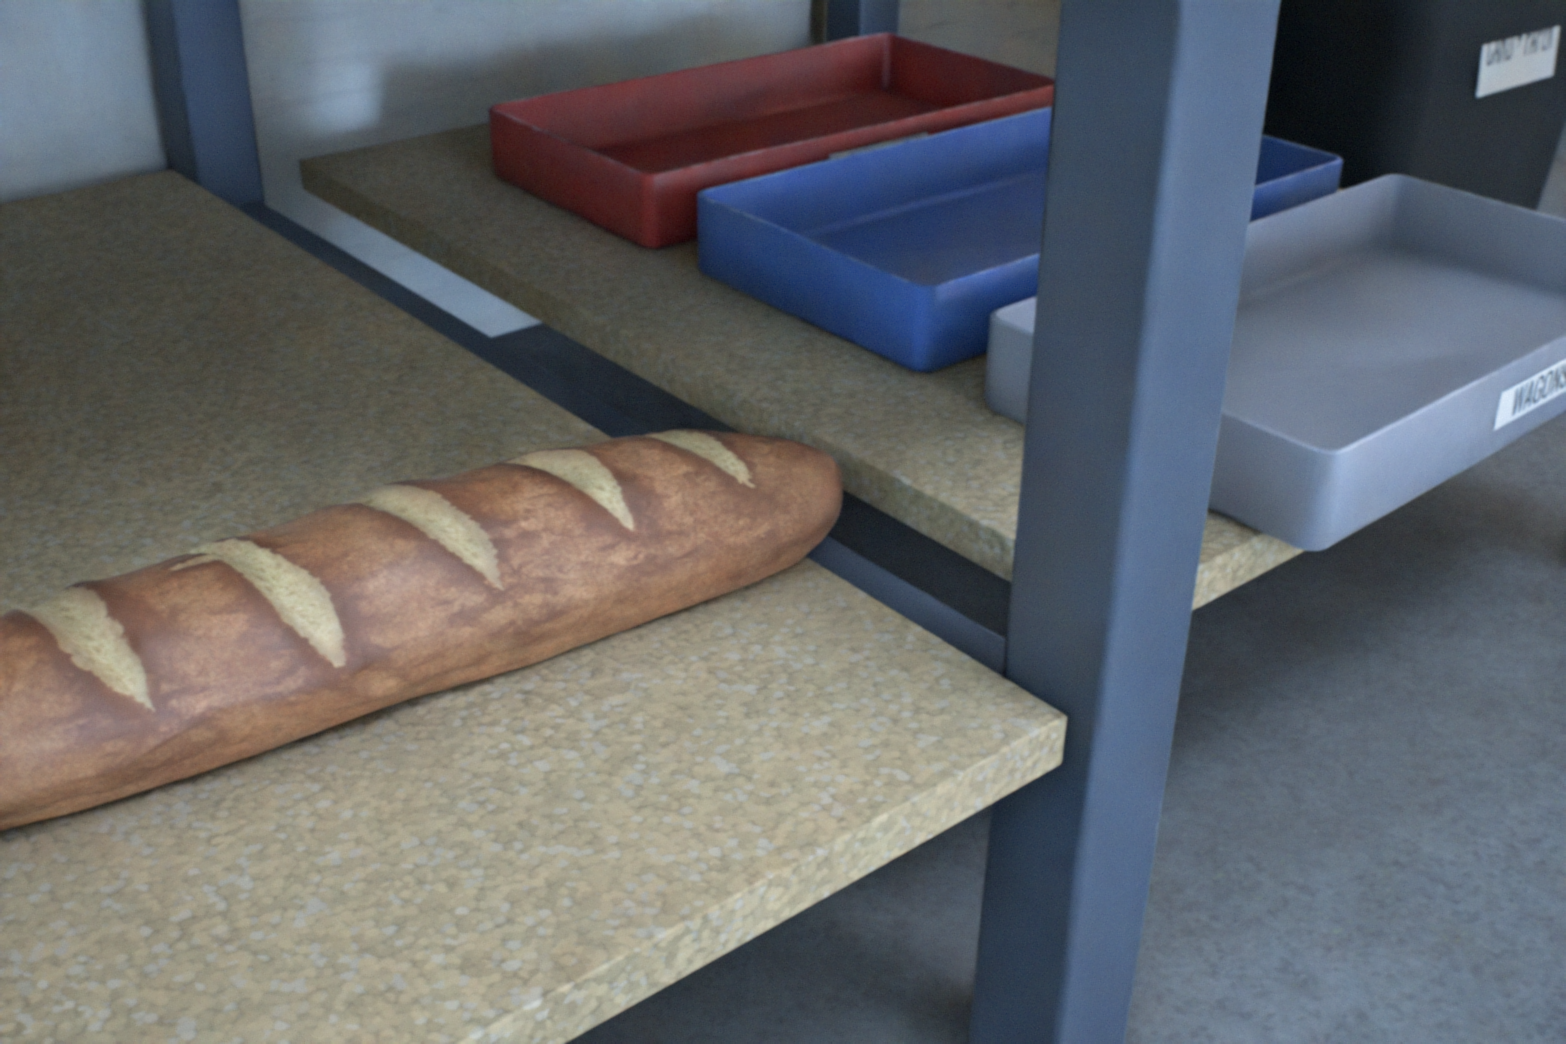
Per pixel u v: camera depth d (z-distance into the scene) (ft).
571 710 1.617
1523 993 2.049
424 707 1.620
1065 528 1.551
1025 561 1.607
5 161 3.026
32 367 2.323
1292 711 2.579
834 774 1.532
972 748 1.567
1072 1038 1.813
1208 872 2.251
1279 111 3.618
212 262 2.691
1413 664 2.693
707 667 1.684
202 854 1.426
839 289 2.382
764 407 2.225
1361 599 2.869
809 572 1.848
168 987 1.288
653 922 1.359
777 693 1.644
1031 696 1.642
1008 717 1.611
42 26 2.978
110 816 1.469
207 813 1.475
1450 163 3.616
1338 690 2.629
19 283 2.608
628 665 1.686
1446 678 2.658
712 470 1.761
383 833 1.454
